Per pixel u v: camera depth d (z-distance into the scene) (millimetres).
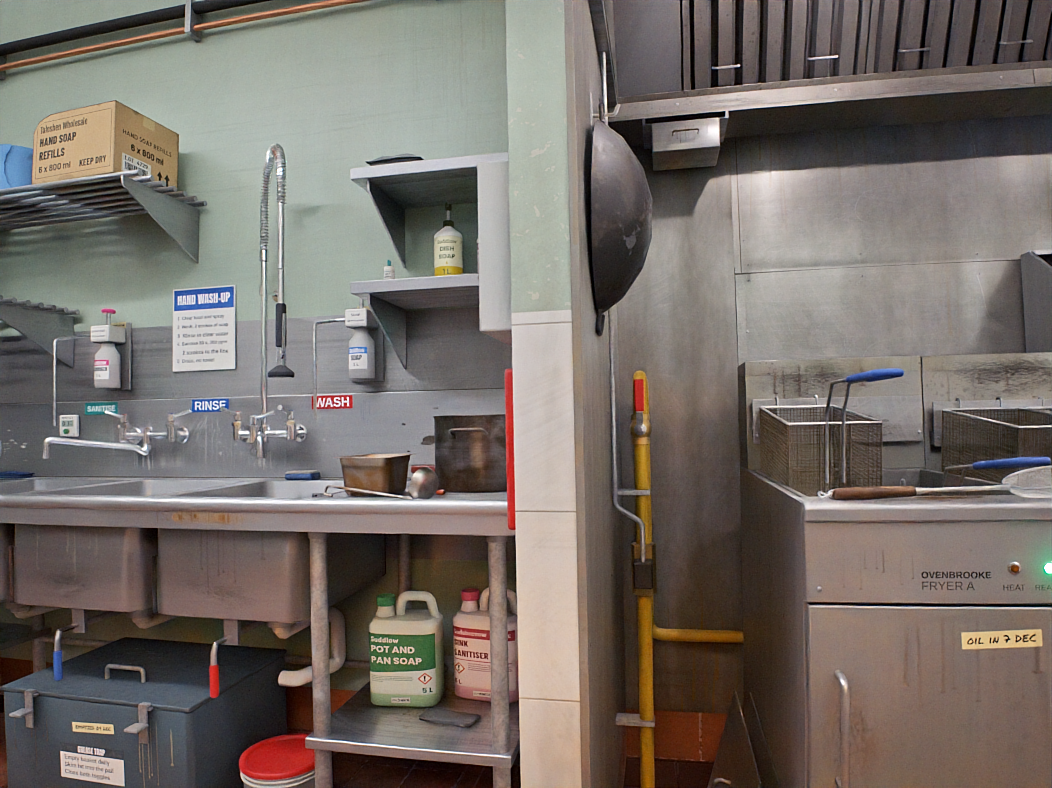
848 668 949
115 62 2456
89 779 1601
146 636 2342
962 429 1390
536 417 1052
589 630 1046
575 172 1050
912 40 1713
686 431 1997
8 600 1959
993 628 913
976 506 921
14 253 2519
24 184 2234
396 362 2187
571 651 1029
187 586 1594
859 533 953
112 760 1588
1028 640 903
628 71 1867
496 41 2157
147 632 2342
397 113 2217
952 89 1705
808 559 966
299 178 2280
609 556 1495
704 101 1832
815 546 964
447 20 2193
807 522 968
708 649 1963
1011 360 1496
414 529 1416
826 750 951
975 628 917
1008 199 1838
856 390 1545
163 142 2231
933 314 1869
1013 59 1694
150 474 2320
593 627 1120
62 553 1671
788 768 1108
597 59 1571
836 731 949
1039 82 1663
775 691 1238
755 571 1490
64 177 2077
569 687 1028
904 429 1496
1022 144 1834
